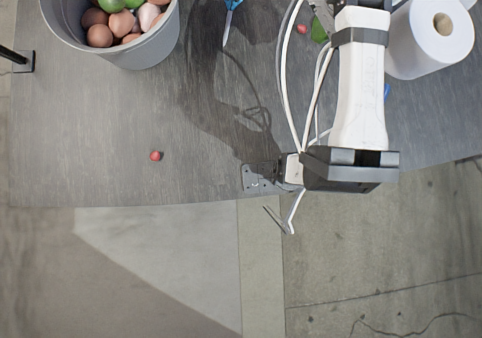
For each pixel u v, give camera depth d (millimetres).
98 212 1491
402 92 865
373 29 423
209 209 1505
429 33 708
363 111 395
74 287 1372
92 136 828
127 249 1439
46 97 857
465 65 887
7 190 1508
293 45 906
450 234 1437
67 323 1315
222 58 894
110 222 1478
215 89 869
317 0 644
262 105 857
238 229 1470
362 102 399
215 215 1496
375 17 432
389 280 1378
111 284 1383
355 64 416
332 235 1459
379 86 407
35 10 935
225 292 1379
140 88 868
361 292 1365
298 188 791
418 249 1421
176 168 807
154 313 1343
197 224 1482
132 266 1413
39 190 782
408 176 1539
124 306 1350
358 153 446
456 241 1424
